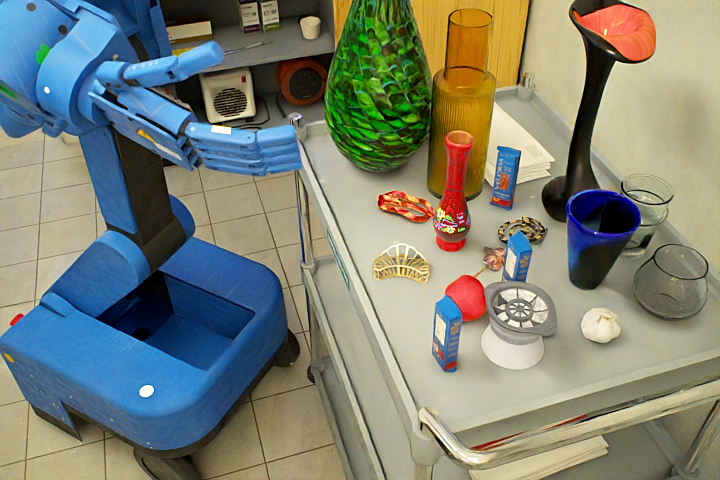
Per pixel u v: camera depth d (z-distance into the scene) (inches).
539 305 36.16
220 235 96.73
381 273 41.59
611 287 40.38
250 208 101.05
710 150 42.40
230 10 107.71
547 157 47.86
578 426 30.70
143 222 55.76
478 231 44.27
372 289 40.62
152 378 60.34
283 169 23.54
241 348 63.28
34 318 65.82
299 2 110.19
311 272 61.32
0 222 99.73
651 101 46.72
